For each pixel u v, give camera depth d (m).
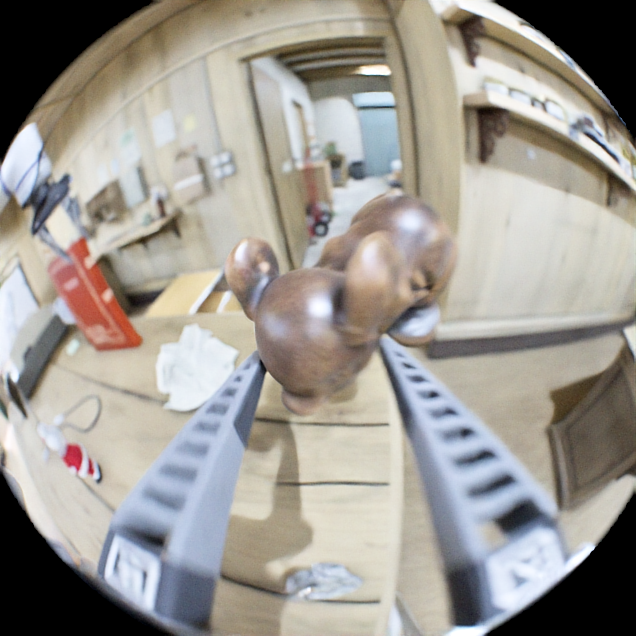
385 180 5.426
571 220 0.695
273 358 0.088
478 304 1.151
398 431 0.279
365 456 0.262
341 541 0.183
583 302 0.984
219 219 1.804
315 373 0.087
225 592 0.118
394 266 0.075
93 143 1.117
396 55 0.817
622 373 0.340
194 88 1.016
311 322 0.081
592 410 0.508
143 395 0.367
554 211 0.709
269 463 0.268
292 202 2.267
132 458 0.264
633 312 0.791
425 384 0.077
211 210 1.750
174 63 0.786
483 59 0.341
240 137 1.346
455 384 1.257
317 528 0.198
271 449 0.283
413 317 0.183
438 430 0.056
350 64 2.769
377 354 0.379
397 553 0.160
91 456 0.249
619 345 0.921
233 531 0.195
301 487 0.241
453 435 0.058
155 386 0.382
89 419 0.316
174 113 1.143
